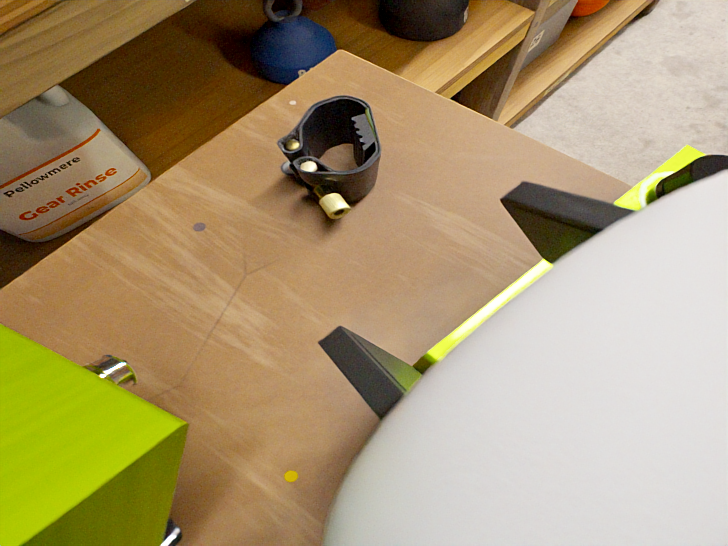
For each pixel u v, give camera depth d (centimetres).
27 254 55.5
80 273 17.3
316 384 15.7
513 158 19.1
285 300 16.8
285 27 58.8
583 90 130.7
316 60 61.8
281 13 59.0
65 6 22.7
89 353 16.2
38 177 46.8
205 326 16.5
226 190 18.6
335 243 17.7
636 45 137.0
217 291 17.0
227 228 17.9
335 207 16.1
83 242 17.8
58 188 49.5
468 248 17.6
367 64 21.0
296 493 14.5
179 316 16.6
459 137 19.5
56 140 44.7
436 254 17.5
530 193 5.8
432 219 18.0
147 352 16.2
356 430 15.2
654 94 130.0
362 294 16.9
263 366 16.0
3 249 55.7
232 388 15.7
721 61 134.4
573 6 107.8
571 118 127.1
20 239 56.2
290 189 18.6
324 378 15.8
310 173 15.7
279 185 18.7
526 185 5.9
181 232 17.9
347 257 17.5
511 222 18.0
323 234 17.8
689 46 136.7
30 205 49.1
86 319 16.6
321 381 15.8
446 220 18.0
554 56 117.4
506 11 70.1
